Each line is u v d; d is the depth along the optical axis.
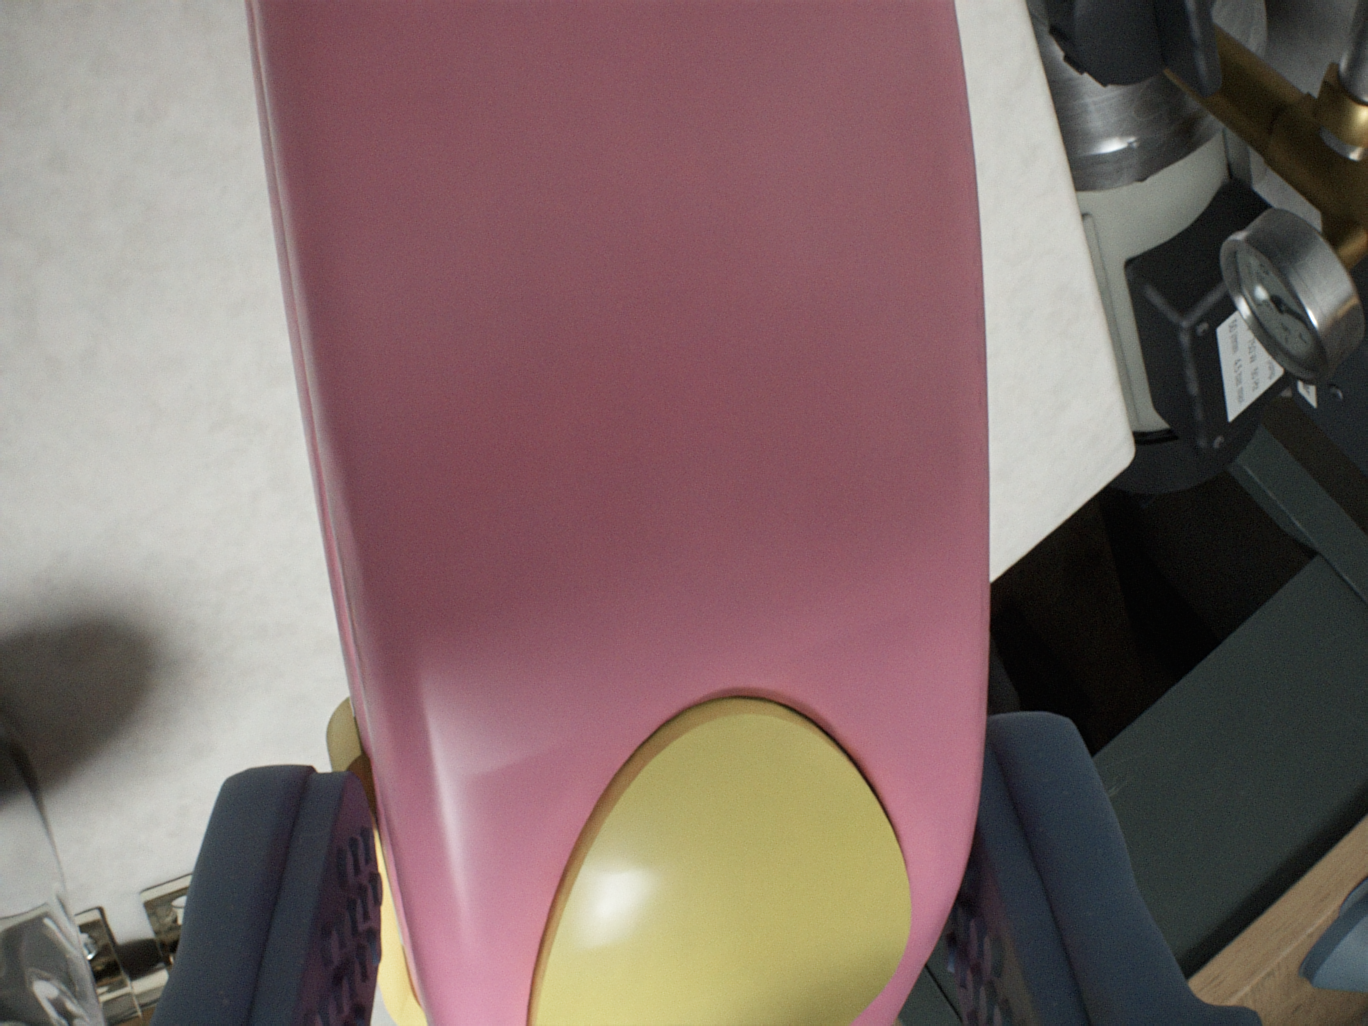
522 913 0.088
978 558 0.090
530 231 0.075
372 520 0.077
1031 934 0.096
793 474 0.084
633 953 0.091
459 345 0.076
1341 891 0.950
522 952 0.090
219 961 0.096
